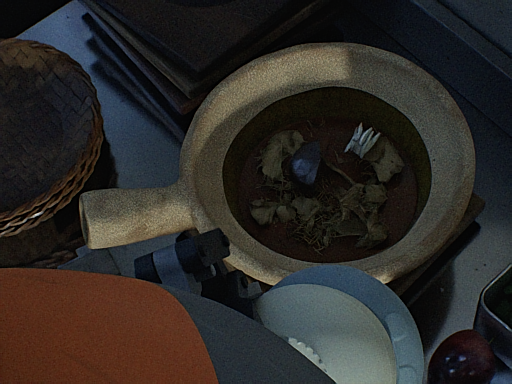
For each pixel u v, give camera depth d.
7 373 0.172
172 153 1.016
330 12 1.061
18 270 0.211
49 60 1.024
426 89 0.917
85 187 1.002
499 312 0.887
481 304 0.856
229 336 0.207
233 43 0.979
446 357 0.847
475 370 0.840
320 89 0.947
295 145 0.948
